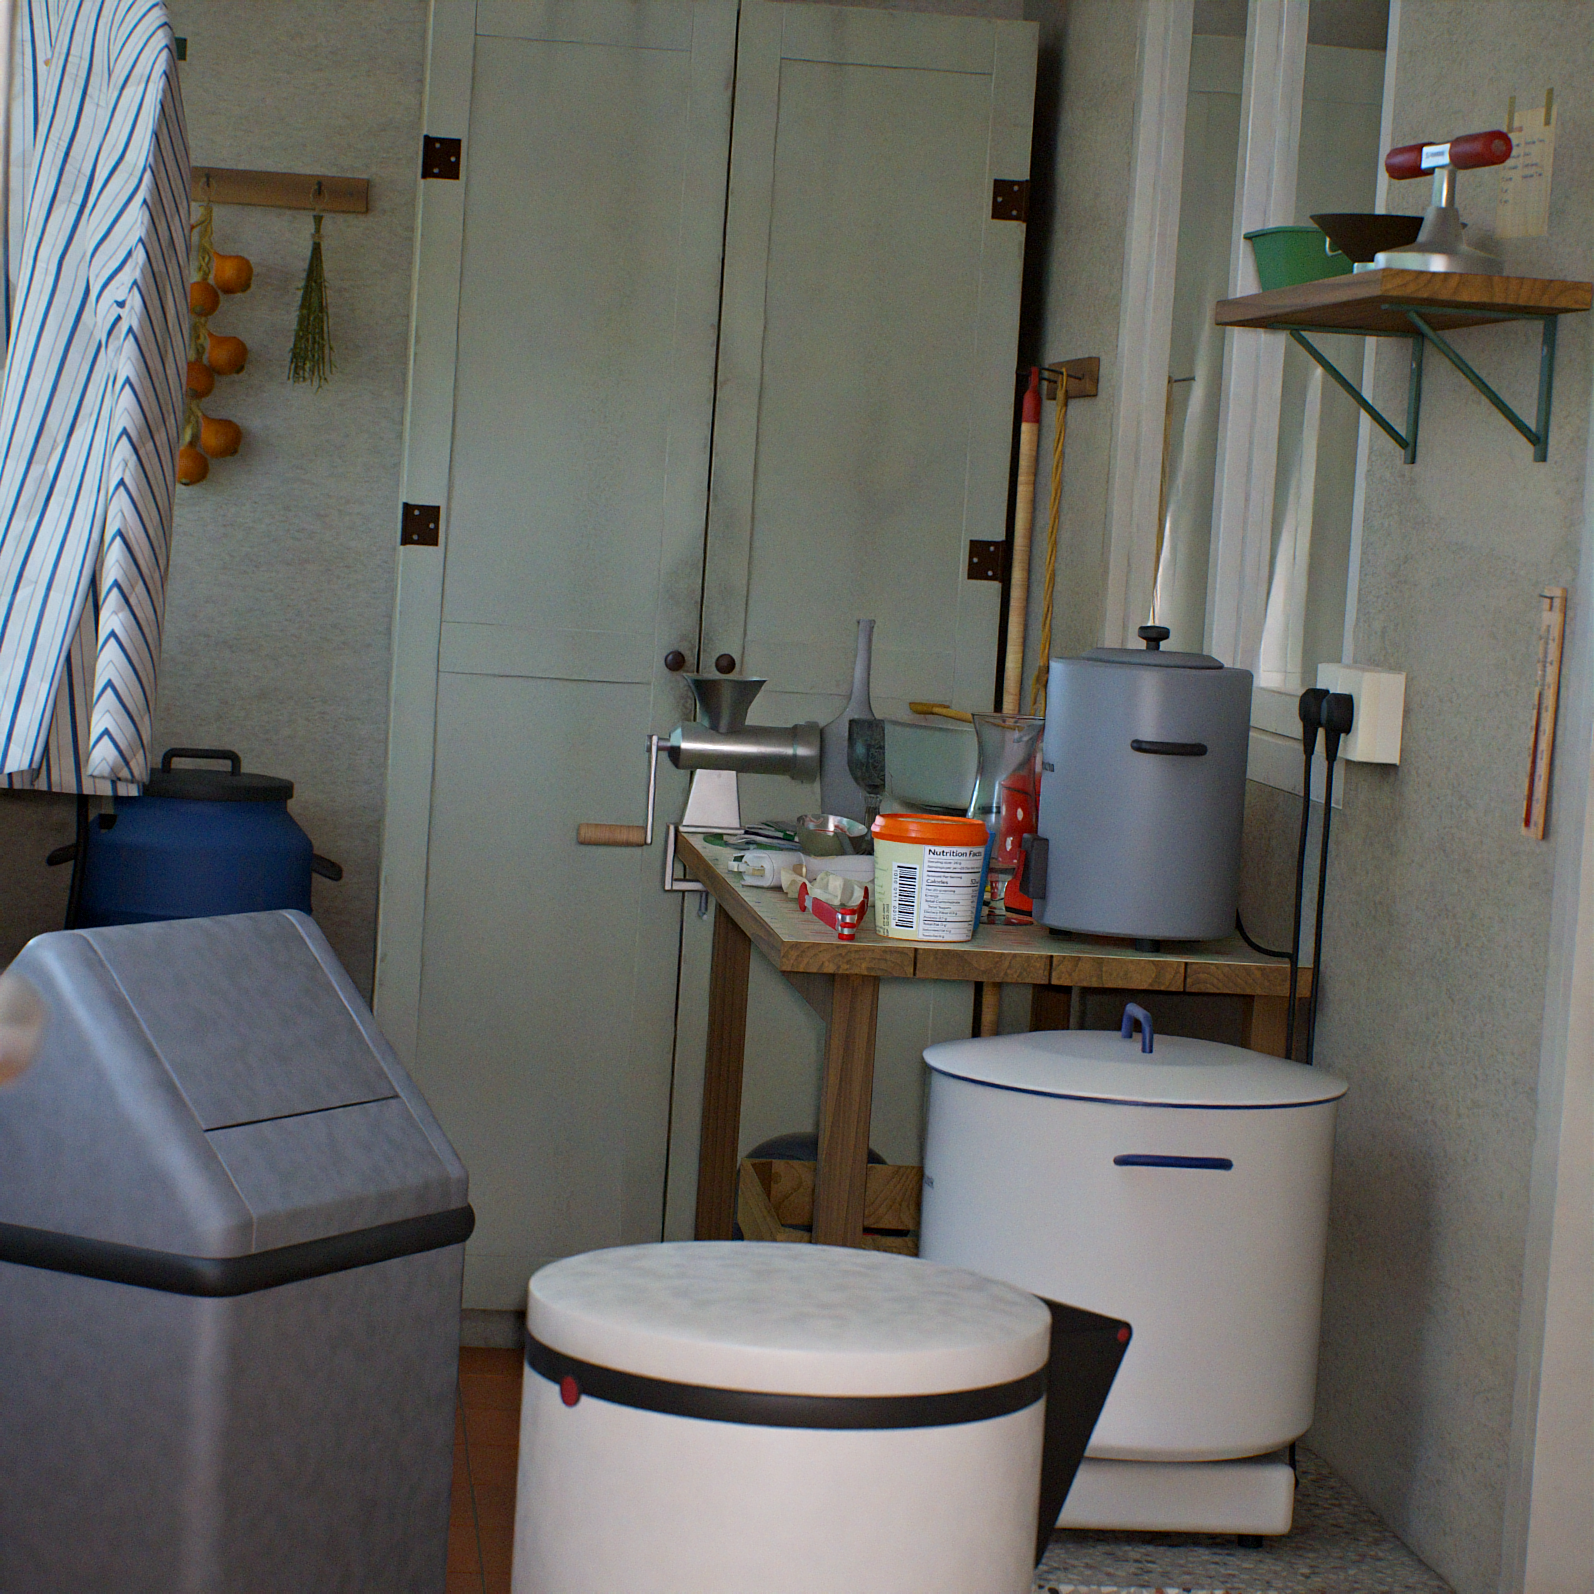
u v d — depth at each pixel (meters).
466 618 5.485
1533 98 3.297
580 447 5.484
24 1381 3.016
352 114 5.809
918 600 5.555
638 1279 2.592
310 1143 3.074
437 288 5.438
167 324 3.202
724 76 5.460
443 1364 3.206
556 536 5.490
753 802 5.551
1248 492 4.362
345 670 5.872
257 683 5.859
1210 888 3.845
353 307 5.832
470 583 5.482
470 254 5.446
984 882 3.917
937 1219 3.358
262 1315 2.979
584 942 5.540
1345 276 3.202
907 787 4.478
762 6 5.458
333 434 5.843
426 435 5.452
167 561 3.230
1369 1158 3.625
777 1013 5.579
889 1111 5.608
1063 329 5.426
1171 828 3.819
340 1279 3.066
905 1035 5.602
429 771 5.489
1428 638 3.525
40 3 3.355
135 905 5.515
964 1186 3.320
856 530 5.537
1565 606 3.136
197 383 5.702
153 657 3.207
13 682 3.299
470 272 5.448
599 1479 2.505
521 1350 5.607
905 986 5.596
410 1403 3.169
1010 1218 3.282
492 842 5.514
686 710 5.523
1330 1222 3.751
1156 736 3.810
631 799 5.531
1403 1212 3.503
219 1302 2.938
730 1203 4.984
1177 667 3.838
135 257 3.152
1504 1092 3.225
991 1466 2.525
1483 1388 3.237
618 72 5.450
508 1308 5.562
